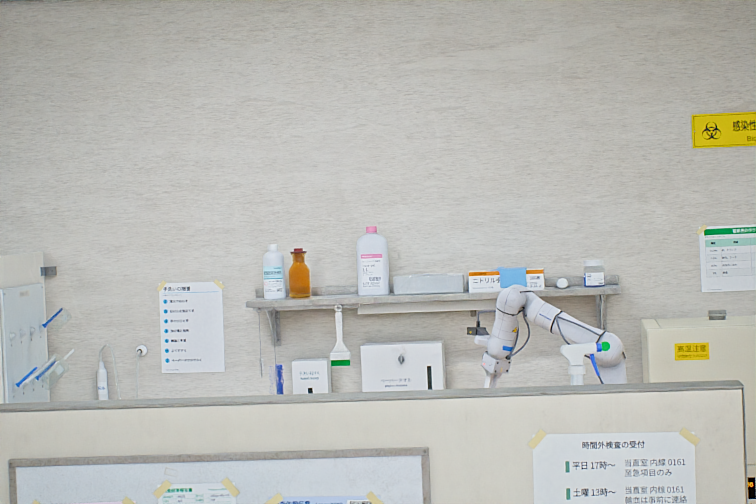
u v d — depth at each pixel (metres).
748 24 6.128
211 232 6.321
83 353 6.376
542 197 6.210
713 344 5.646
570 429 3.559
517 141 6.212
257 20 6.284
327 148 6.274
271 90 6.287
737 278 6.155
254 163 6.300
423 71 6.235
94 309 6.368
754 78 6.132
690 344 5.652
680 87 6.156
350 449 3.592
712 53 6.142
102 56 6.339
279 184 6.294
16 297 5.987
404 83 6.243
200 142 6.315
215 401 3.632
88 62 6.344
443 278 6.069
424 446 3.587
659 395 3.541
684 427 3.538
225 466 3.611
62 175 6.364
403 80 6.243
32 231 6.380
